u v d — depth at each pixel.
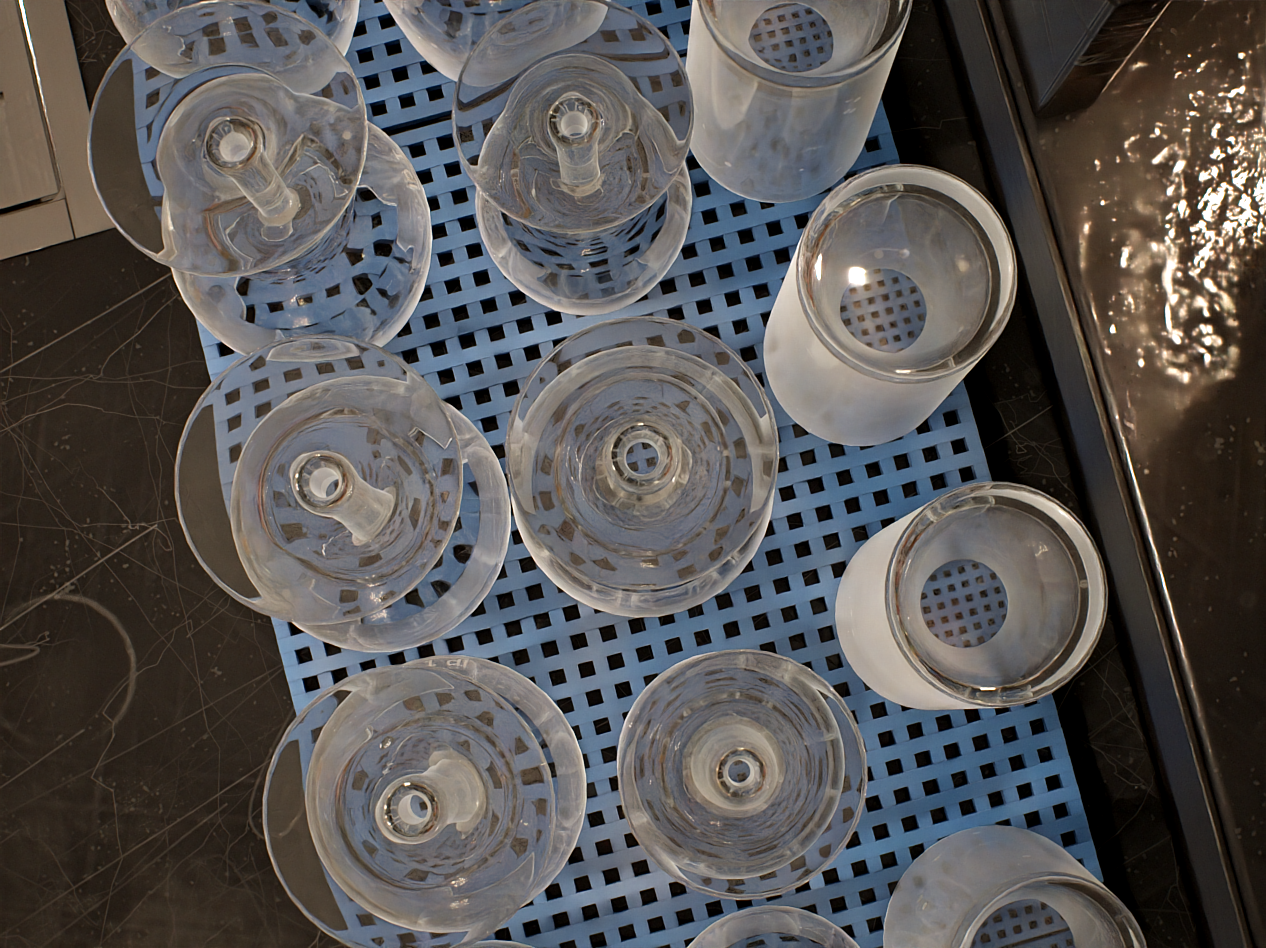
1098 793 0.767
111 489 0.775
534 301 0.772
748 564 0.773
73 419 0.777
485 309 0.781
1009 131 0.632
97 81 0.788
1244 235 0.622
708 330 0.781
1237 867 0.608
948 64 0.789
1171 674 0.613
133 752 0.767
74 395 0.778
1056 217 0.623
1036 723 0.769
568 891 0.755
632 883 0.755
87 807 0.766
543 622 0.772
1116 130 0.624
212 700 0.769
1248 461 0.616
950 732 0.760
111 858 0.764
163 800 0.766
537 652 0.762
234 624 0.771
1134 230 0.622
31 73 0.789
